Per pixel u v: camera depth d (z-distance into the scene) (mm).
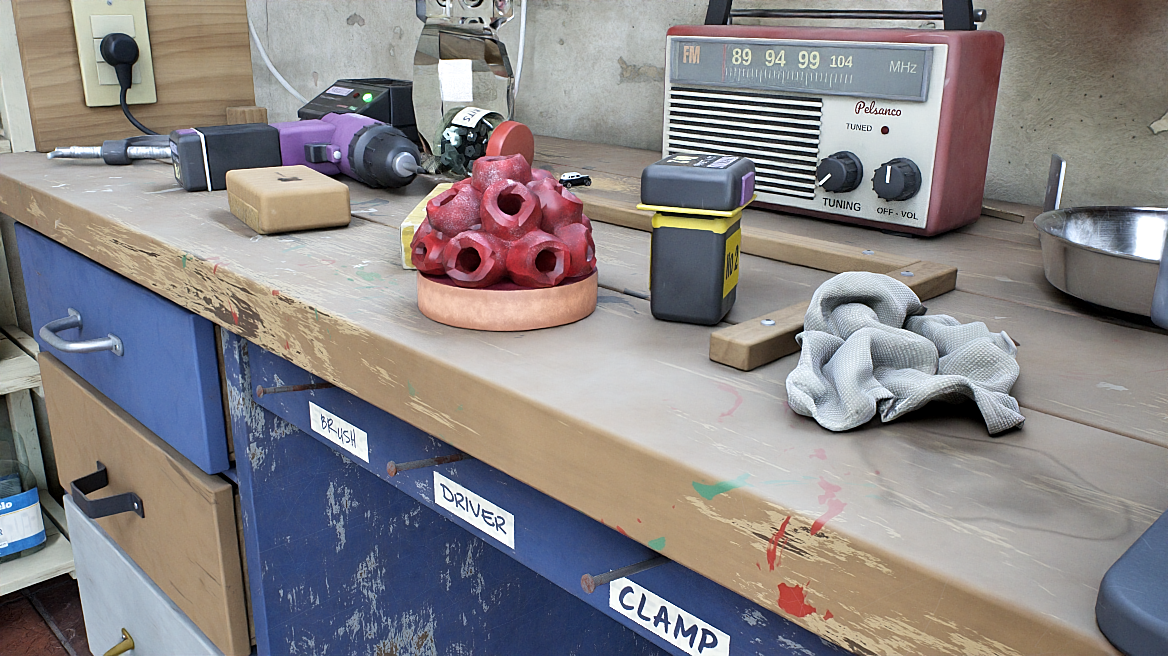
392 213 756
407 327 488
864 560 297
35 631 1688
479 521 529
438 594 897
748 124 749
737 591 339
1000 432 372
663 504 357
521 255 473
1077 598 267
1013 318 510
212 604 800
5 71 1424
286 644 791
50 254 922
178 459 798
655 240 486
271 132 850
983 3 817
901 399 378
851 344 392
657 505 359
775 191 746
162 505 839
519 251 474
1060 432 372
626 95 1128
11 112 1442
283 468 750
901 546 292
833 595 309
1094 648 251
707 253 477
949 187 668
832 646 370
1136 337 482
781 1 955
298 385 598
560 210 493
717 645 415
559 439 393
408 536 855
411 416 472
